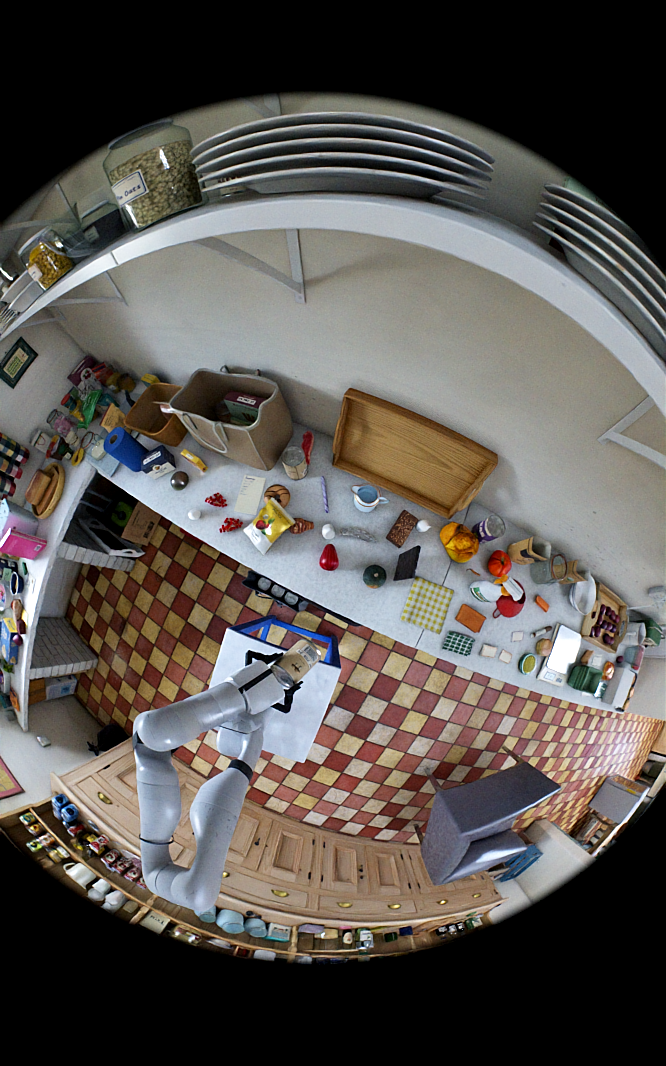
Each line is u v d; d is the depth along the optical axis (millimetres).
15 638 765
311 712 759
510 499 720
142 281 456
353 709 1375
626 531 424
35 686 974
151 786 206
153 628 1571
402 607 791
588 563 687
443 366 456
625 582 573
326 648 1489
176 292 497
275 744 730
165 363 908
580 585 720
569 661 635
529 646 707
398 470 830
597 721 1003
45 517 976
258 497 912
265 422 746
